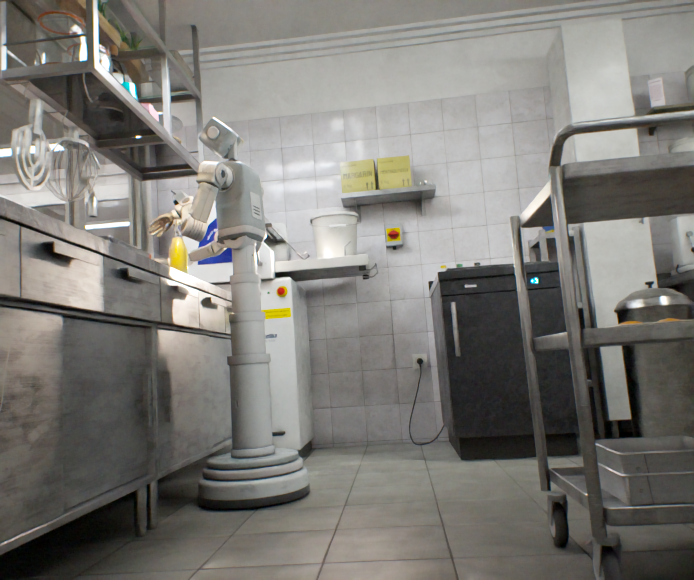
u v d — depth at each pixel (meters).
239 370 2.300
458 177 3.742
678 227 3.238
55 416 1.403
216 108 3.954
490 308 2.836
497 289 2.851
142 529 1.870
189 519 2.051
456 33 3.834
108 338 1.725
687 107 3.396
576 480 1.481
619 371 3.179
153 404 1.946
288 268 3.265
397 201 3.751
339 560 1.496
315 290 3.747
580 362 1.155
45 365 1.379
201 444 2.372
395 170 3.628
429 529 1.714
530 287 2.838
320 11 3.612
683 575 1.254
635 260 3.236
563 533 1.463
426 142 3.788
